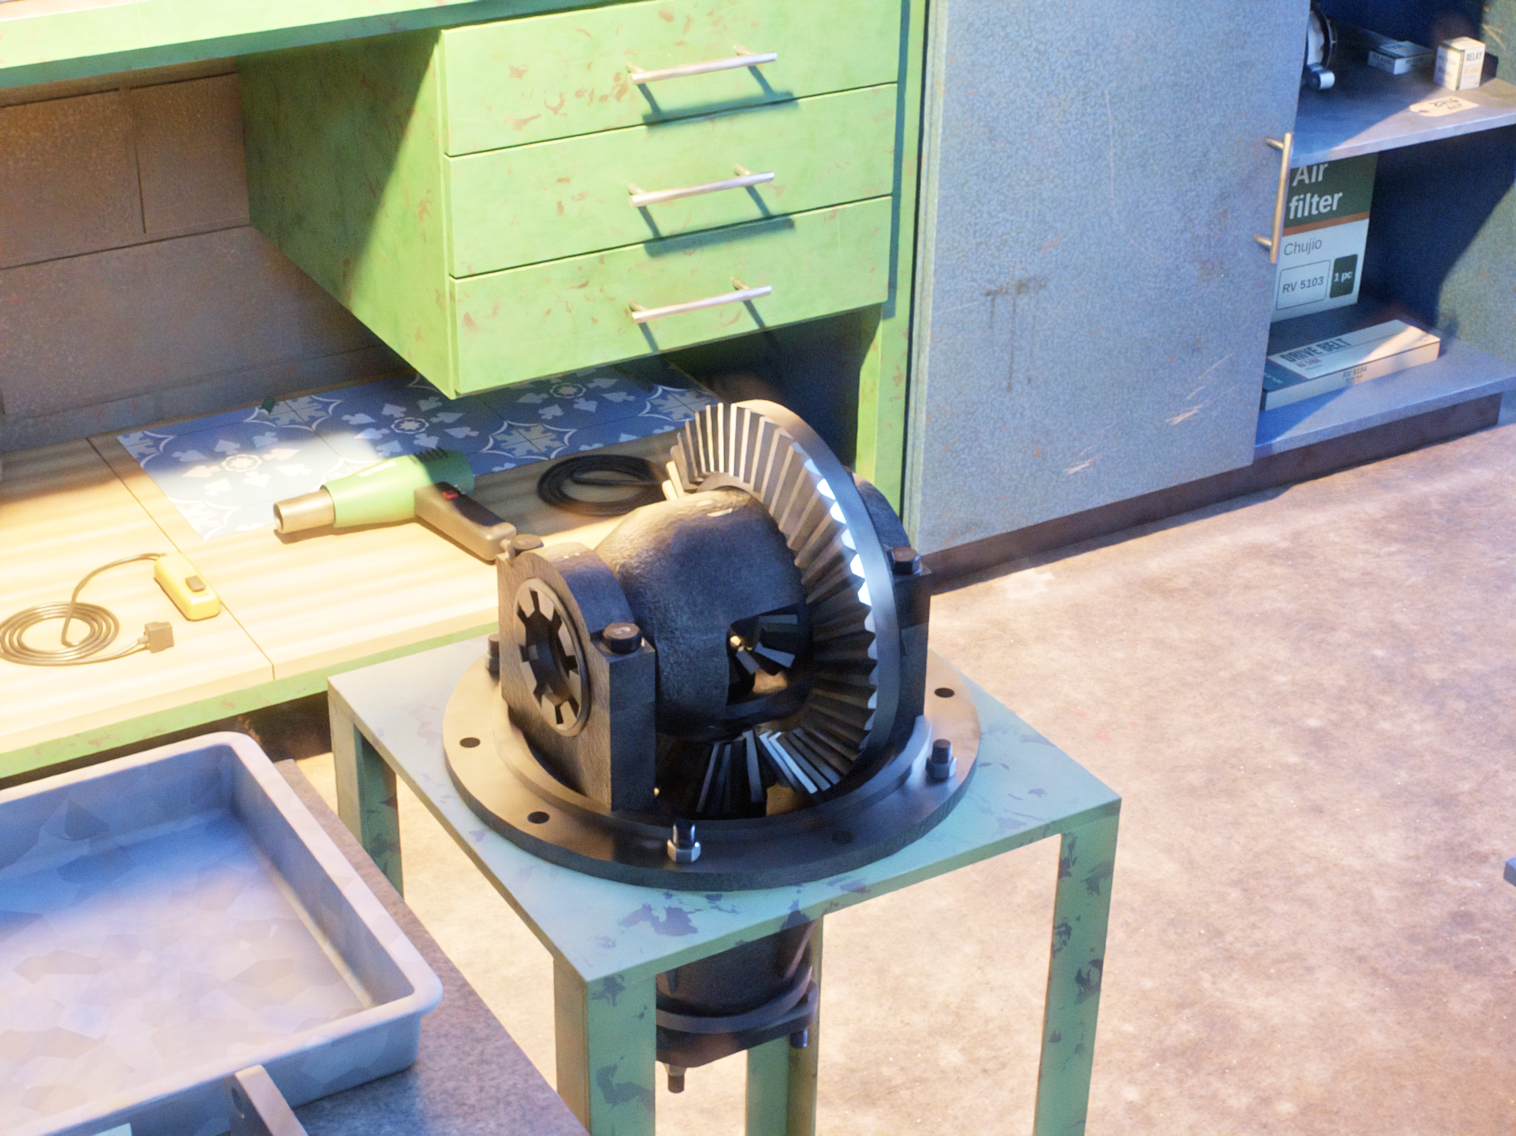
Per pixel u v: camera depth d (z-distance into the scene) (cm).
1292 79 302.6
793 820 118.8
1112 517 328.4
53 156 295.5
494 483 303.1
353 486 288.0
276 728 283.3
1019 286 294.1
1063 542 325.6
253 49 233.6
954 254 286.7
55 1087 101.6
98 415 313.3
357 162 269.5
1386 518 335.3
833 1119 227.5
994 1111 228.9
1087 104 287.3
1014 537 320.4
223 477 302.7
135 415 316.0
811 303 279.6
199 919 111.7
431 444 311.9
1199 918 255.6
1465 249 358.8
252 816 116.8
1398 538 330.3
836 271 279.5
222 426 315.2
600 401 324.2
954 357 293.6
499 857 118.7
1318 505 338.2
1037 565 321.4
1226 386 320.1
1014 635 305.5
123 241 305.2
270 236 300.4
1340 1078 233.9
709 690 119.6
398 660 134.4
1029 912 255.9
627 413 321.2
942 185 281.4
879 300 284.5
